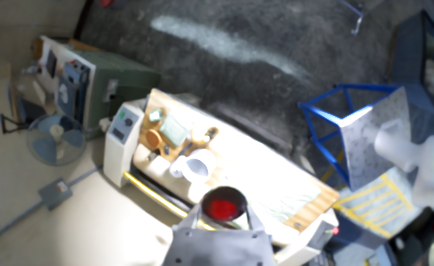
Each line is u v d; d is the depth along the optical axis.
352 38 0.974
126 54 1.704
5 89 0.696
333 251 1.523
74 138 0.641
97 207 0.704
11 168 0.420
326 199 0.596
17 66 0.939
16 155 0.506
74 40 1.623
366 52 0.957
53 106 1.121
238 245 0.141
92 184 0.807
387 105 0.409
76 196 0.669
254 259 0.119
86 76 0.835
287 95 1.359
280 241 0.686
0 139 0.429
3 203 0.244
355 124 0.491
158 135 0.720
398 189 1.095
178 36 1.476
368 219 1.351
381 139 0.431
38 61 1.162
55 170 0.692
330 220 0.611
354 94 1.135
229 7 1.254
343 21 0.950
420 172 0.178
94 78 0.860
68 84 0.782
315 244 0.591
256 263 0.113
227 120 1.589
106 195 0.807
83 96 0.898
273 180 0.647
